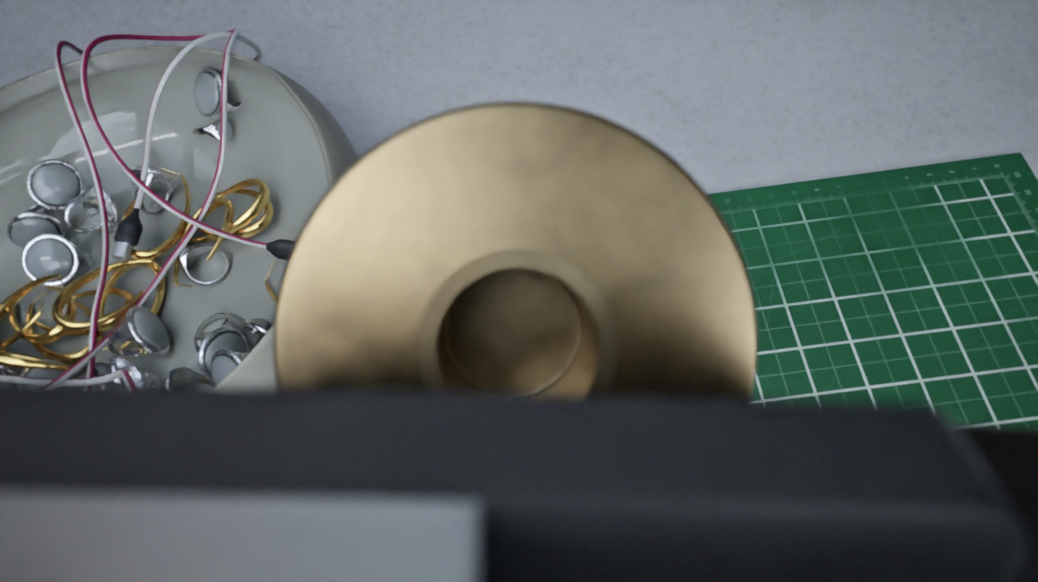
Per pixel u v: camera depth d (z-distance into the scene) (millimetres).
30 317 442
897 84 489
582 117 110
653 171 111
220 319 434
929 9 522
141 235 471
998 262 412
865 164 458
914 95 483
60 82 443
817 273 419
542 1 563
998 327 393
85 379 384
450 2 572
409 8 572
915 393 378
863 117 477
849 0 534
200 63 462
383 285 110
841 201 442
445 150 110
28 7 616
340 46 557
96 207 461
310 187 467
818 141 470
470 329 133
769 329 404
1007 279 406
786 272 421
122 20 596
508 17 557
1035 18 509
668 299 112
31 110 465
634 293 111
